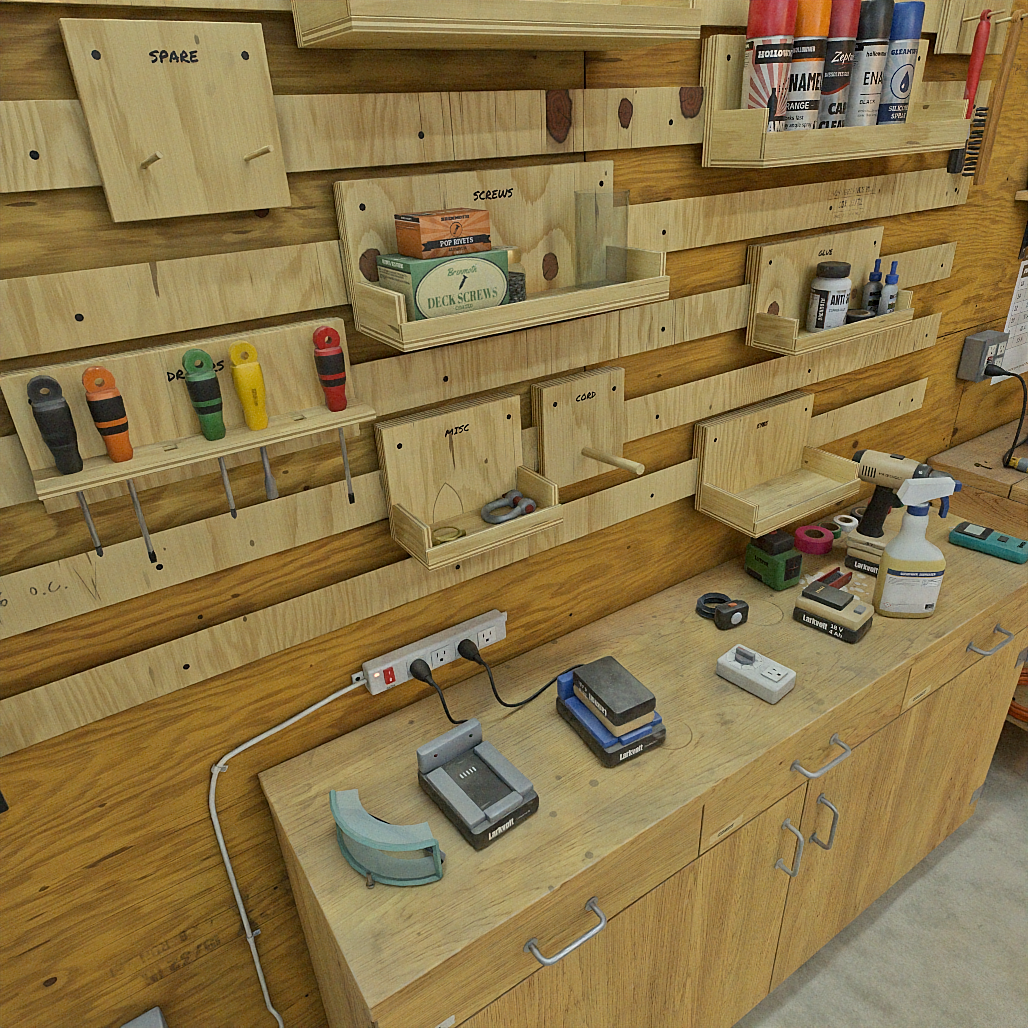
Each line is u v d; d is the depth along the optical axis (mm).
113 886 1056
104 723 962
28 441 767
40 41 690
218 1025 1267
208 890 1152
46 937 1027
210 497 932
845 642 1333
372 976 841
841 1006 1602
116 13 713
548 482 1081
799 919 1482
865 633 1353
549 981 1026
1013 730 2286
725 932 1301
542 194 992
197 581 962
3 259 733
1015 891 1819
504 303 899
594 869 964
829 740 1252
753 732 1148
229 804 1115
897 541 1341
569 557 1328
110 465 781
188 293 816
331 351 867
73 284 755
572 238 1044
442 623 1219
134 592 902
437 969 854
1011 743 2240
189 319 826
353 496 965
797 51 1065
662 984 1234
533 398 1144
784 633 1363
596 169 1024
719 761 1099
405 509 1023
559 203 1012
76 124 710
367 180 861
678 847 1093
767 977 1501
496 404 1074
